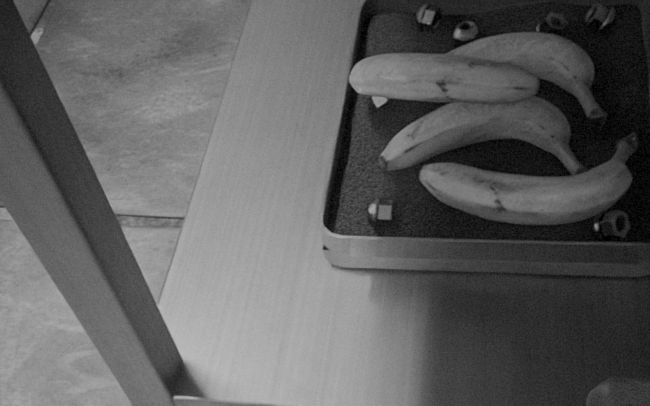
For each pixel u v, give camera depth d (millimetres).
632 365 523
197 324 593
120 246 449
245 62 775
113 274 442
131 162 1049
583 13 714
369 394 537
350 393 539
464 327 559
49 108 362
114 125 1098
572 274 567
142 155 1054
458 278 585
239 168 689
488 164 625
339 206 619
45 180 370
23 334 899
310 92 735
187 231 652
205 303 604
